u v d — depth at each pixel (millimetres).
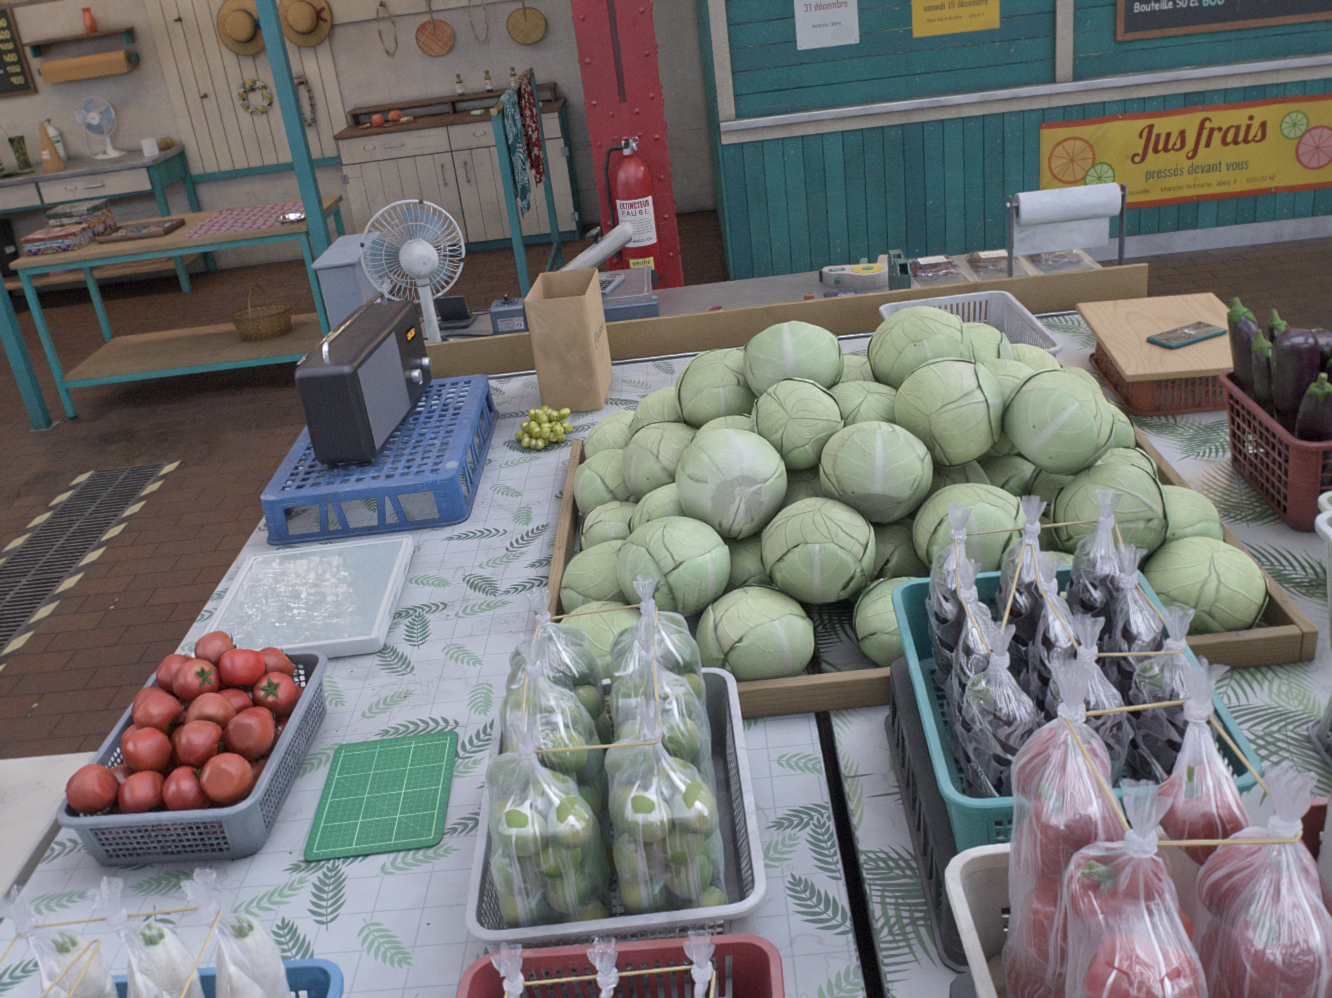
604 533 2018
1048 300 3078
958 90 5991
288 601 2085
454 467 2350
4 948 1435
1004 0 5808
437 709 1787
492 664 1880
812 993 1244
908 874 1378
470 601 2066
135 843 1525
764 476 1801
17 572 4476
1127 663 1288
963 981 1118
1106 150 6084
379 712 1797
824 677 1661
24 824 1650
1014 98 5969
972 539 1701
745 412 2093
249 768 1522
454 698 1808
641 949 1176
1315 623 1716
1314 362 1890
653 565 1711
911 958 1270
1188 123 6025
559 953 1182
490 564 2178
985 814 1178
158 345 6220
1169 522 1729
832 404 1879
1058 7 5797
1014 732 1176
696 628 1904
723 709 1592
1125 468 1740
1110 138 6059
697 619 1928
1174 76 5886
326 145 8207
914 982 1241
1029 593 1402
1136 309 2671
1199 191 6173
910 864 1392
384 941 1380
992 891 1039
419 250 3073
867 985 2120
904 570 1819
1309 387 1833
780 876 1401
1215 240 6285
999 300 2866
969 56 5921
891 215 6237
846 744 1603
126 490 5064
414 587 2133
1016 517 1714
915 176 6151
